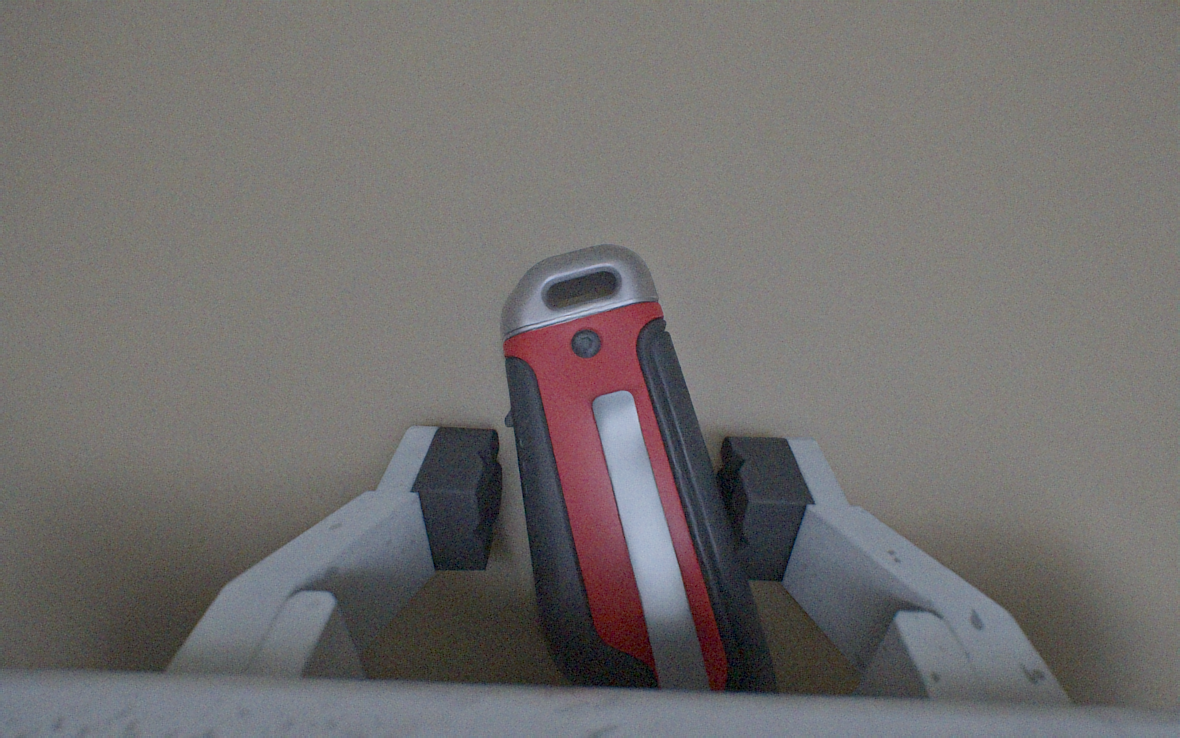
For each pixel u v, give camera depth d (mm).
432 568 84
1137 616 95
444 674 98
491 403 105
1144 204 106
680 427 84
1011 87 110
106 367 109
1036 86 110
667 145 111
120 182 115
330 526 70
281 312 109
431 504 78
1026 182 107
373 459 104
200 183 114
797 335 105
